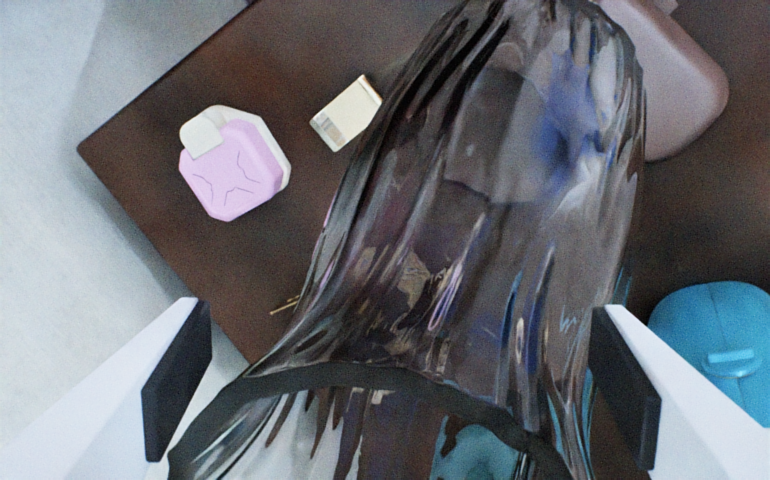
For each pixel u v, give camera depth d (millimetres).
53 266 559
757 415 390
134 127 568
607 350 127
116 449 98
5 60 622
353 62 523
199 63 542
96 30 739
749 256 521
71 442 90
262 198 535
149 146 571
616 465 595
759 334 447
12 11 658
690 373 111
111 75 723
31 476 83
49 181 597
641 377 113
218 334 666
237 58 536
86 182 628
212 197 541
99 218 620
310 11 516
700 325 469
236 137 522
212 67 542
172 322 126
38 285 541
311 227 571
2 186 558
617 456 592
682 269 532
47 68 658
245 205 539
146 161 576
